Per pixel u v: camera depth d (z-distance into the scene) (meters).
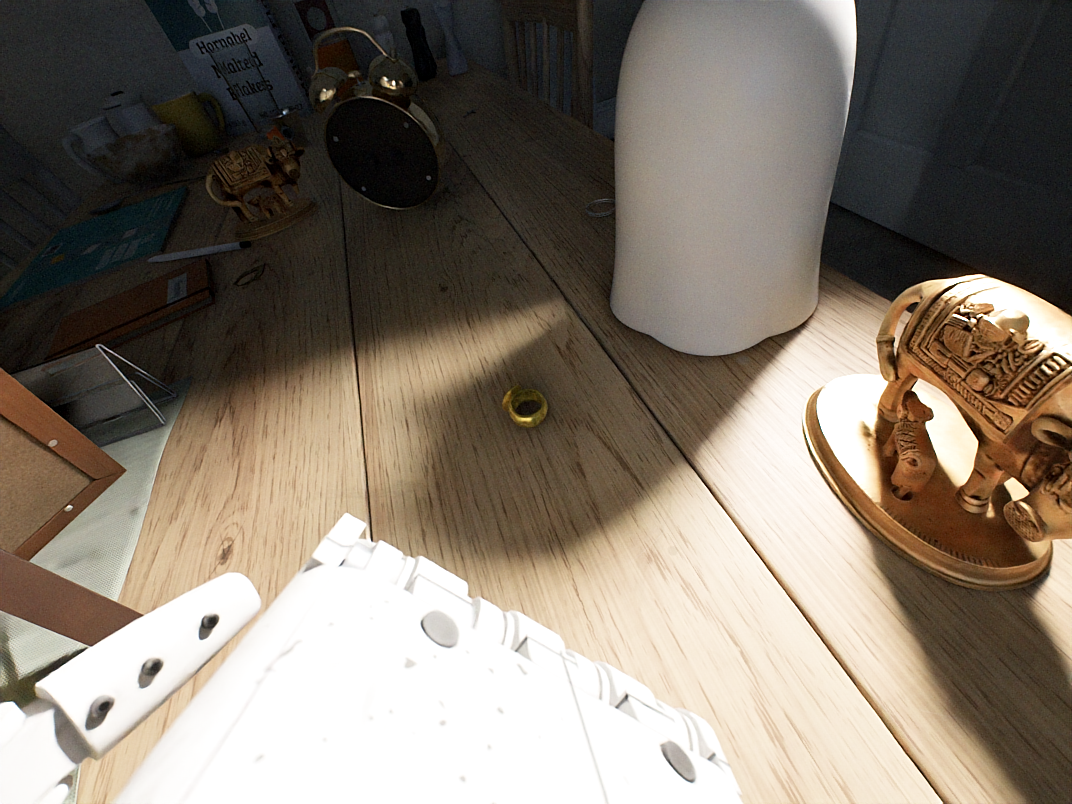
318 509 0.247
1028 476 0.145
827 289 0.283
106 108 0.886
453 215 0.469
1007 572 0.159
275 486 0.264
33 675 0.213
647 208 0.224
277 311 0.406
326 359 0.341
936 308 0.160
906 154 1.368
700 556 0.190
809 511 0.193
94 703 0.064
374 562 0.071
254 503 0.259
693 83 0.180
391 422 0.281
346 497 0.248
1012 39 1.054
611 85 2.400
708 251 0.220
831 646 0.161
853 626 0.163
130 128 0.915
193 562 0.239
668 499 0.210
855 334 0.254
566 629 0.181
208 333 0.404
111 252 0.589
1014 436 0.143
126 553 0.252
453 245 0.424
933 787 0.134
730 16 0.167
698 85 0.179
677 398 0.249
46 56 0.907
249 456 0.286
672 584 0.185
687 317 0.248
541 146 0.554
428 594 0.065
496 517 0.221
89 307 0.474
